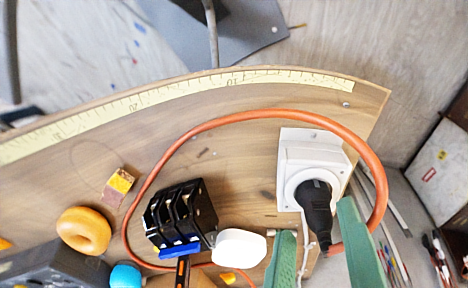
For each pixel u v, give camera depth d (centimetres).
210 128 8.3
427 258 76.0
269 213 24.0
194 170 12.8
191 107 5.9
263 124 11.1
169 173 11.2
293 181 14.0
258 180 17.8
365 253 7.6
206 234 17.1
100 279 13.2
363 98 9.8
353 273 7.5
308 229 30.3
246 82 6.0
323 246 13.5
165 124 5.8
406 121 65.7
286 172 13.3
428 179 82.6
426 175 83.0
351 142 8.3
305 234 30.4
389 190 88.5
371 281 6.8
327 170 13.8
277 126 11.8
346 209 9.8
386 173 96.5
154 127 5.2
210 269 34.1
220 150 12.1
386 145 84.8
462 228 89.2
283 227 28.1
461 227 87.7
